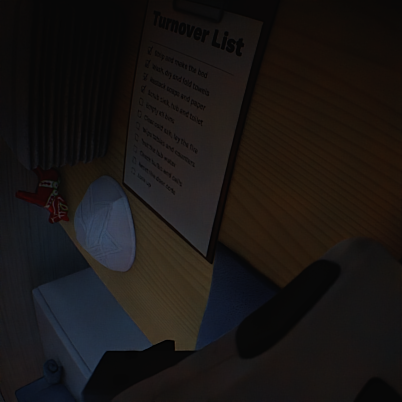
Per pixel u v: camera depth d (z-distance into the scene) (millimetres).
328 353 82
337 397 83
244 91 359
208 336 538
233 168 409
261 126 368
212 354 93
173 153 455
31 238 920
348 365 84
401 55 267
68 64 415
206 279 504
